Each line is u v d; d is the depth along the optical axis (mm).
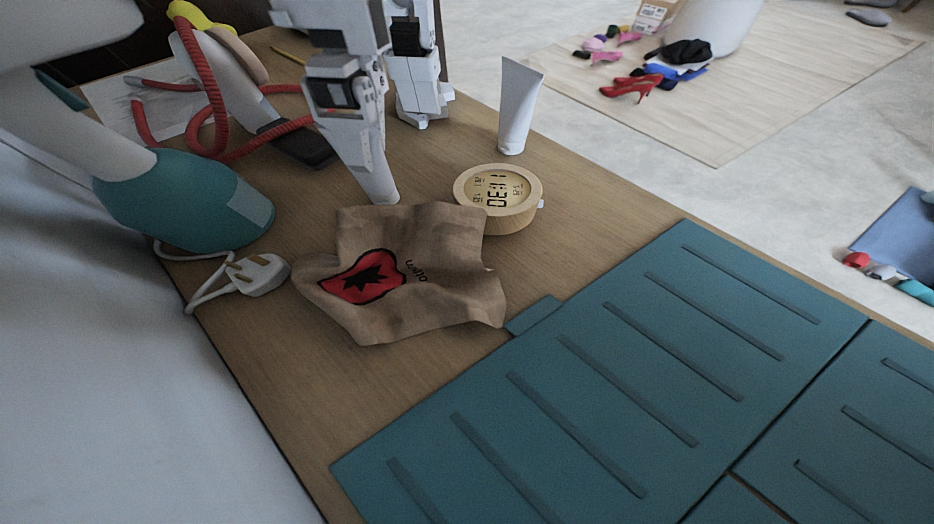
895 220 1285
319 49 548
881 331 270
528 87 302
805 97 1696
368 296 288
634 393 251
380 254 308
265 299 309
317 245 340
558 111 1721
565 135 1621
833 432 234
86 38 165
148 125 456
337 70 202
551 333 279
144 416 184
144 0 173
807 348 265
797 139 1548
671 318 282
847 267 1193
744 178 1433
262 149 421
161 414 193
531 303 298
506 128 358
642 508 216
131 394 189
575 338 276
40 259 219
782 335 271
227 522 171
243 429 235
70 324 195
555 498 220
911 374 251
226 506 178
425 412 250
